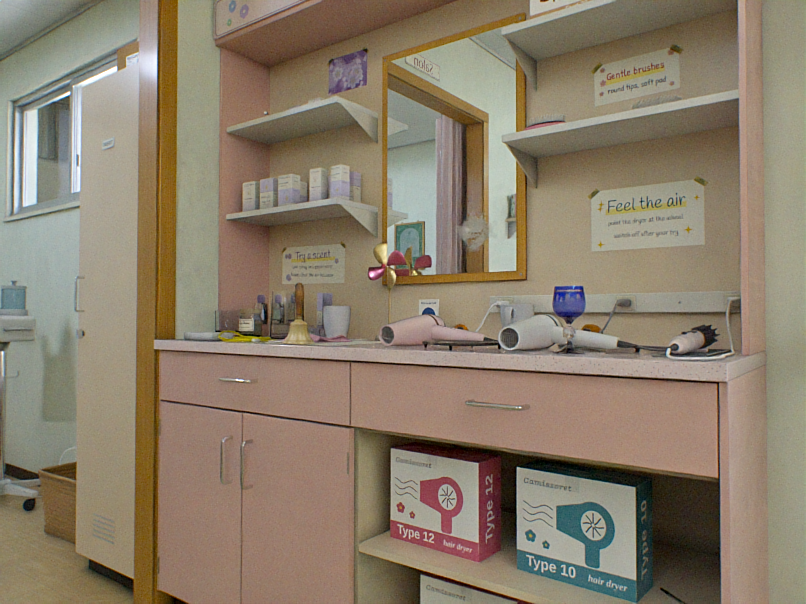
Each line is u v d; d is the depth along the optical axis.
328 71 2.118
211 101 2.110
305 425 1.545
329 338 1.767
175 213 1.983
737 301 1.316
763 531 1.279
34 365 3.450
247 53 2.179
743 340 1.168
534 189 1.657
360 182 2.003
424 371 1.333
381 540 1.482
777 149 1.340
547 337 1.354
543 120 1.470
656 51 1.476
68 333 3.222
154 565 1.920
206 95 2.094
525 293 1.667
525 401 1.192
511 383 1.210
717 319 1.387
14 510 2.959
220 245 2.113
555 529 1.260
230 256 2.143
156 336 1.935
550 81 1.635
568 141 1.495
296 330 1.605
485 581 1.259
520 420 1.197
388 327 1.483
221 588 1.730
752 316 1.195
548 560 1.269
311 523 1.526
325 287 2.108
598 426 1.107
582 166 1.579
